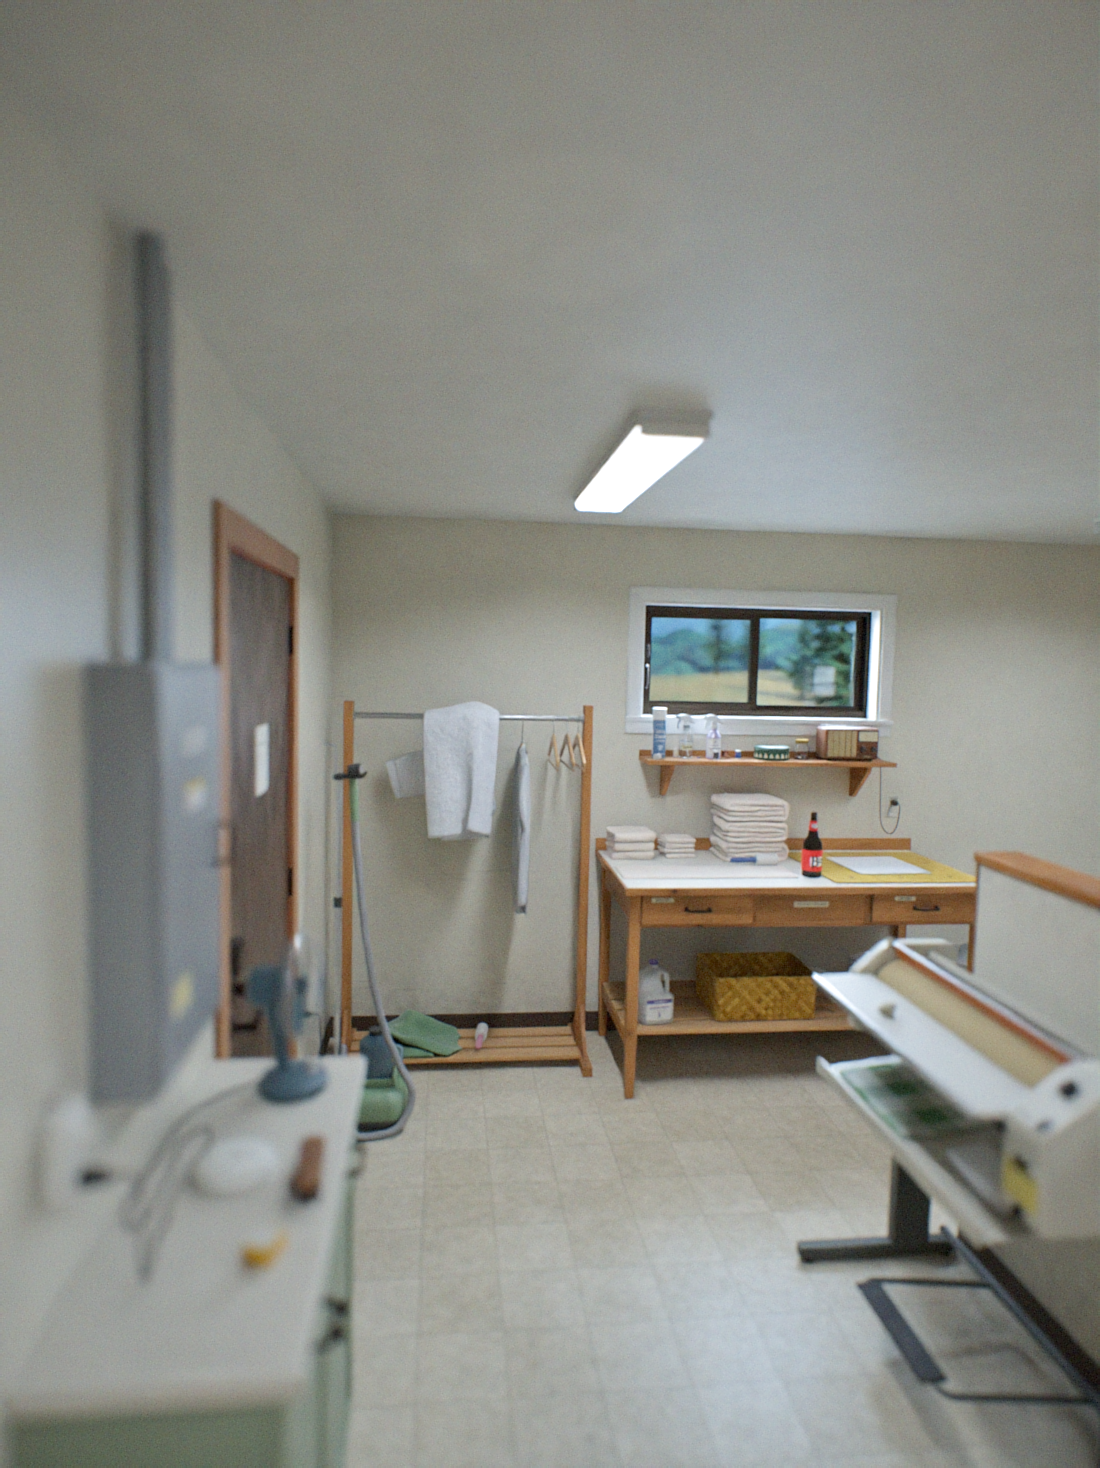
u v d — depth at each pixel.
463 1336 2.414
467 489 3.476
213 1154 1.562
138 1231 1.404
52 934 1.209
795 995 3.930
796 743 4.333
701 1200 3.054
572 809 4.356
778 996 3.919
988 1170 2.063
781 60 0.984
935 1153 2.207
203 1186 1.508
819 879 3.866
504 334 1.825
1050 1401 2.113
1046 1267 2.430
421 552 4.187
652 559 4.311
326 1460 1.580
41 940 1.176
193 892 1.511
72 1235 1.290
